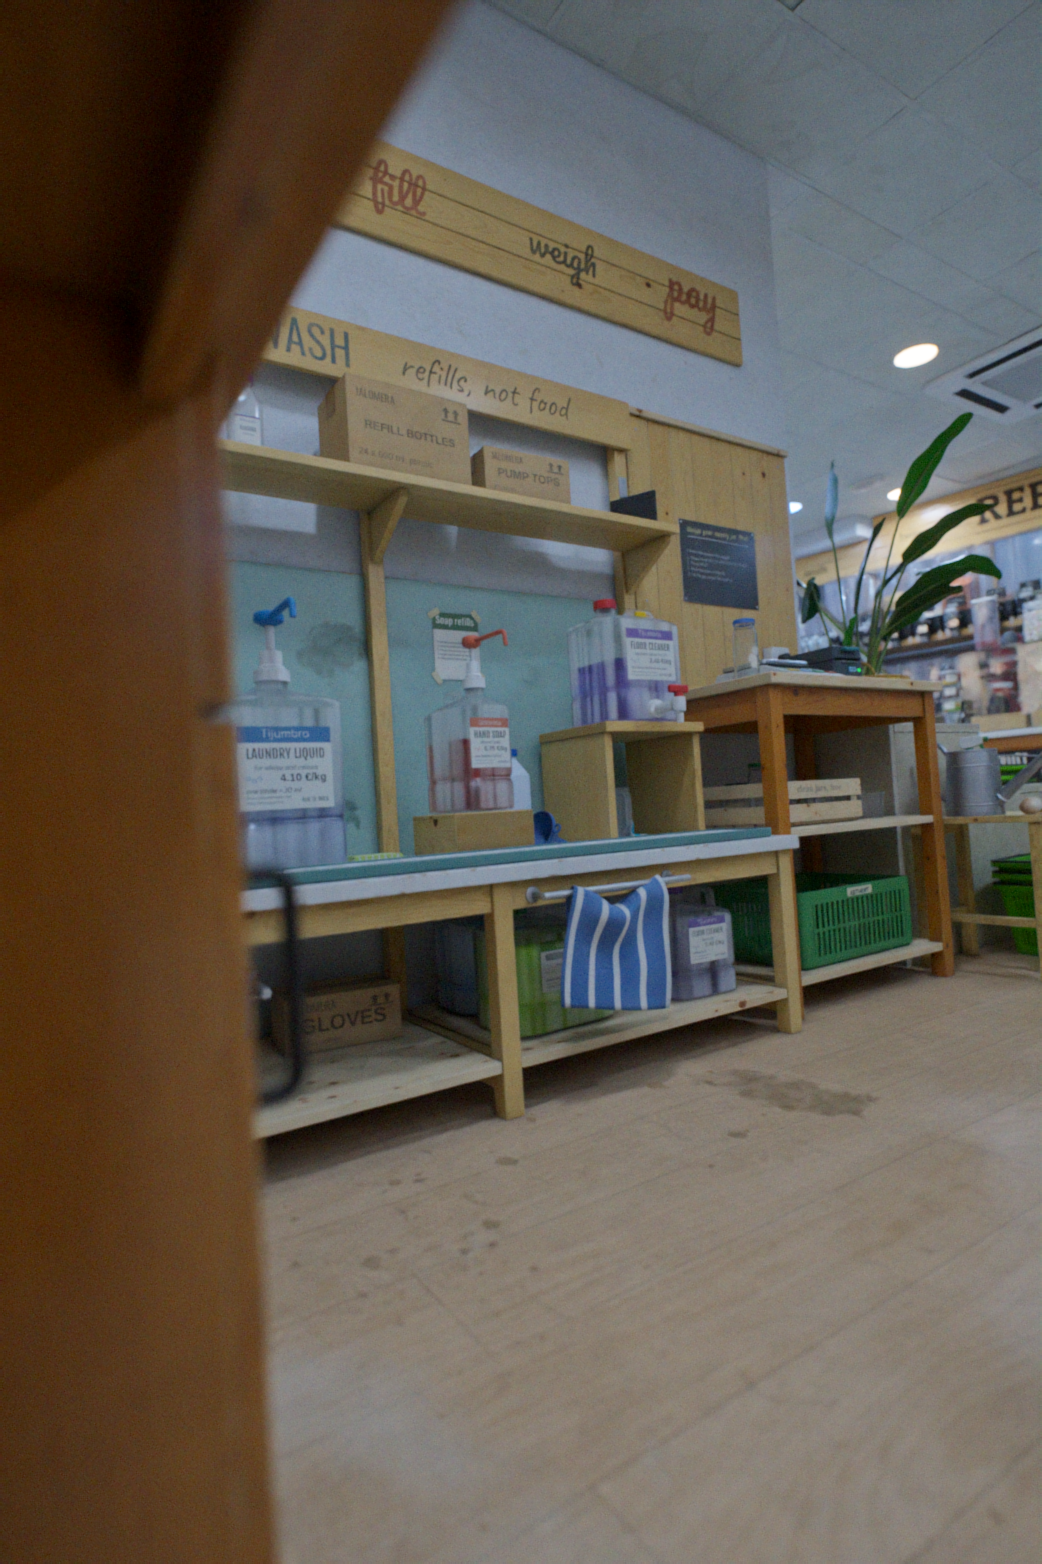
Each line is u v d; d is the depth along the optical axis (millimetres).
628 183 2523
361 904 1356
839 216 3198
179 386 362
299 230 333
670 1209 1119
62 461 353
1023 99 2700
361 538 1944
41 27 244
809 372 4372
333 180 309
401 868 1395
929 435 5251
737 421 2731
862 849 2645
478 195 2191
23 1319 327
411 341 1992
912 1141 1286
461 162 2191
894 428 5118
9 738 336
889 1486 654
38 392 349
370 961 1917
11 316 346
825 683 2107
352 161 300
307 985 1730
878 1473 667
